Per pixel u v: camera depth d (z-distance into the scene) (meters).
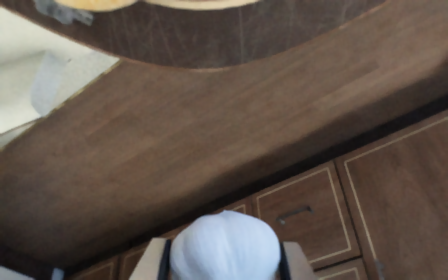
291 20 0.418
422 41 1.334
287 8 0.408
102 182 1.870
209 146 1.700
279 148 1.720
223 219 0.173
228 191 1.950
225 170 1.826
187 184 1.899
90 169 1.796
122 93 1.470
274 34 0.429
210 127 1.613
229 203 1.923
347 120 1.602
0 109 0.681
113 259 2.157
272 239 0.174
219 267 0.158
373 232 1.338
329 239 1.424
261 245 0.166
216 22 0.417
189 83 1.442
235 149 1.718
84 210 2.039
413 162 1.382
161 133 1.633
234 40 0.434
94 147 1.687
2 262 2.239
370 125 1.626
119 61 1.364
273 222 1.616
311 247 1.451
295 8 0.408
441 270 1.147
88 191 1.919
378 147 1.500
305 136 1.667
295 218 1.560
